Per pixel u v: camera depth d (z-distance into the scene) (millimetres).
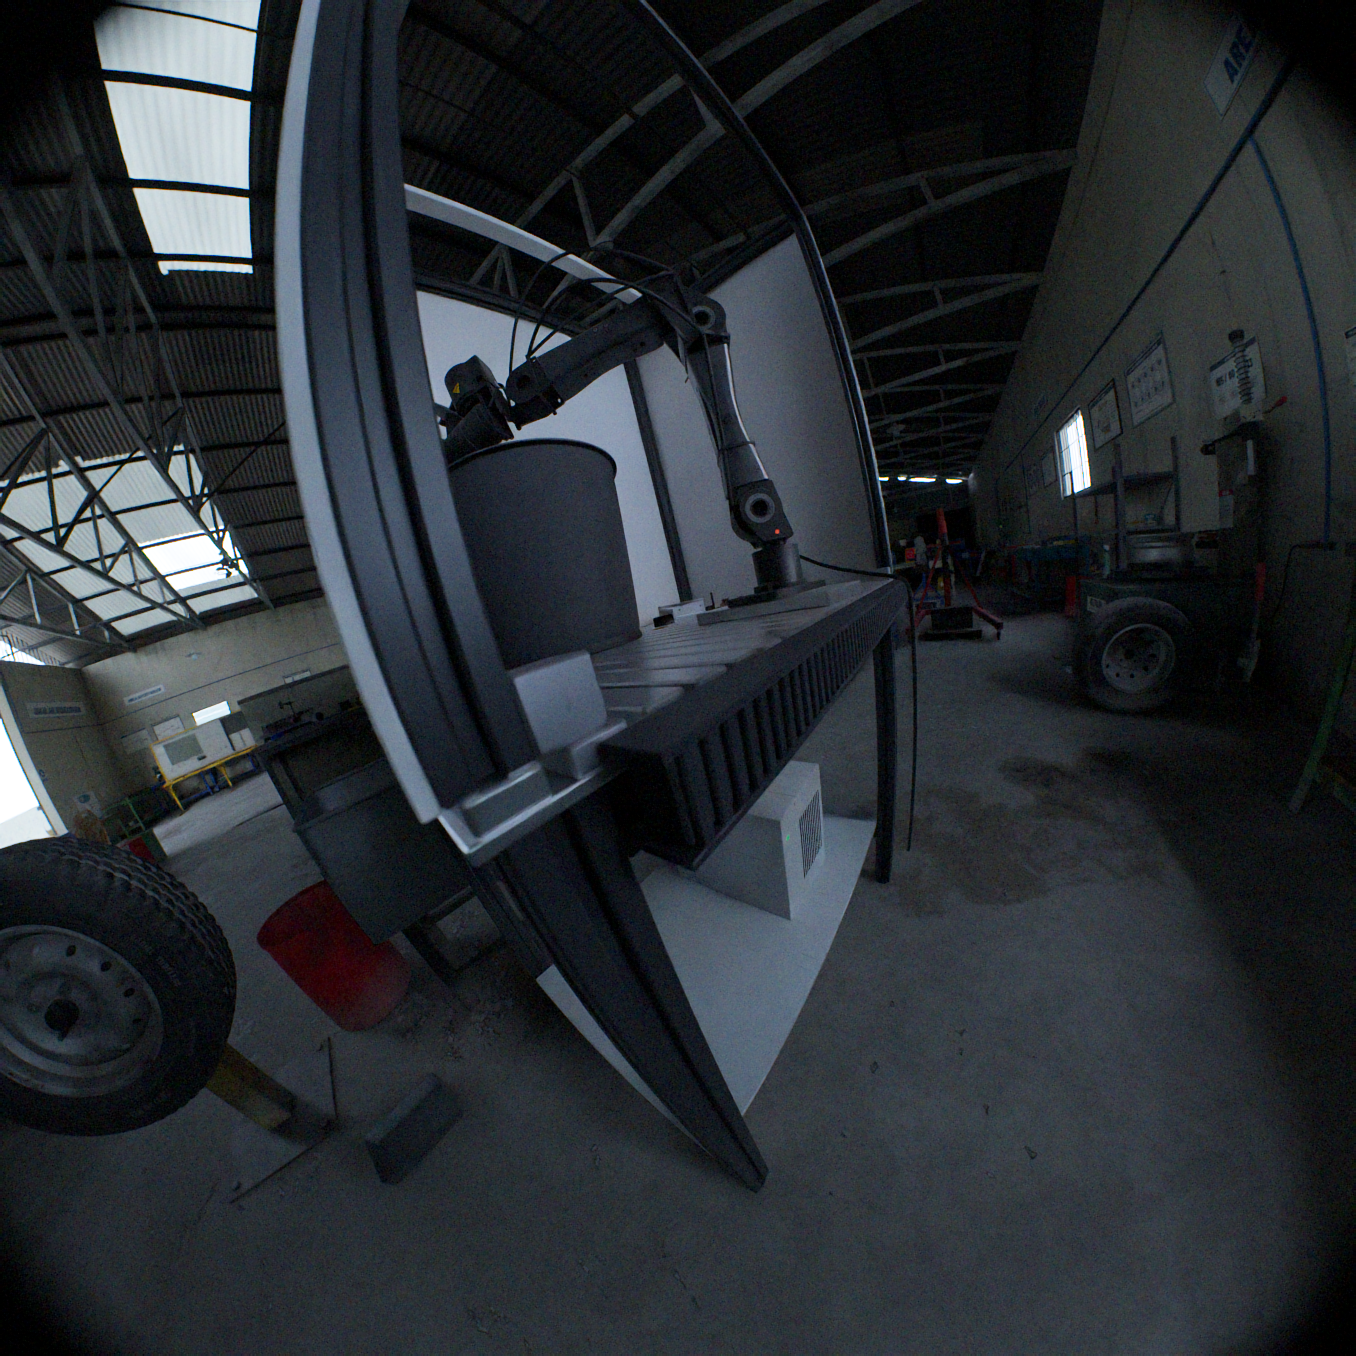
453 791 78
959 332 3507
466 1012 756
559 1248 279
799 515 750
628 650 361
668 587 1003
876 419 7821
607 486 420
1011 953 576
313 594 7594
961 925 693
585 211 1671
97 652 3454
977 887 771
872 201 1764
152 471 2428
